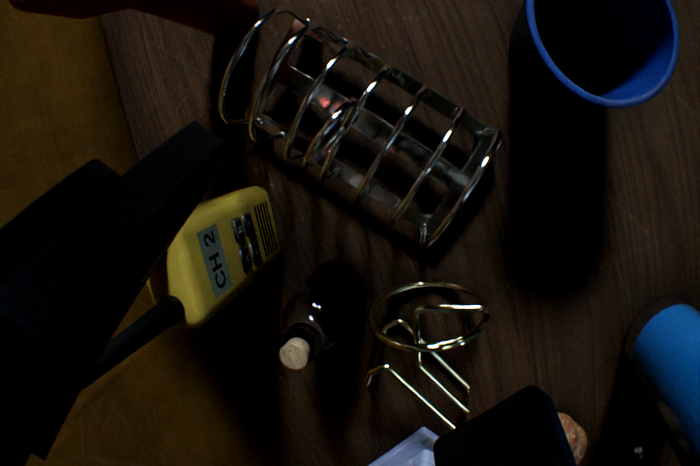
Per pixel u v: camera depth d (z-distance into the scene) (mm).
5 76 177
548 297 259
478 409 294
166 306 173
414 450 307
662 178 218
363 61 228
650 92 138
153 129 287
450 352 285
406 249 271
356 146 259
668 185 218
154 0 153
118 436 205
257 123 248
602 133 222
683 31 186
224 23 215
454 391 294
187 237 179
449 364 284
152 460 222
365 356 301
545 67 155
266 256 259
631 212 230
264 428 346
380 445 324
